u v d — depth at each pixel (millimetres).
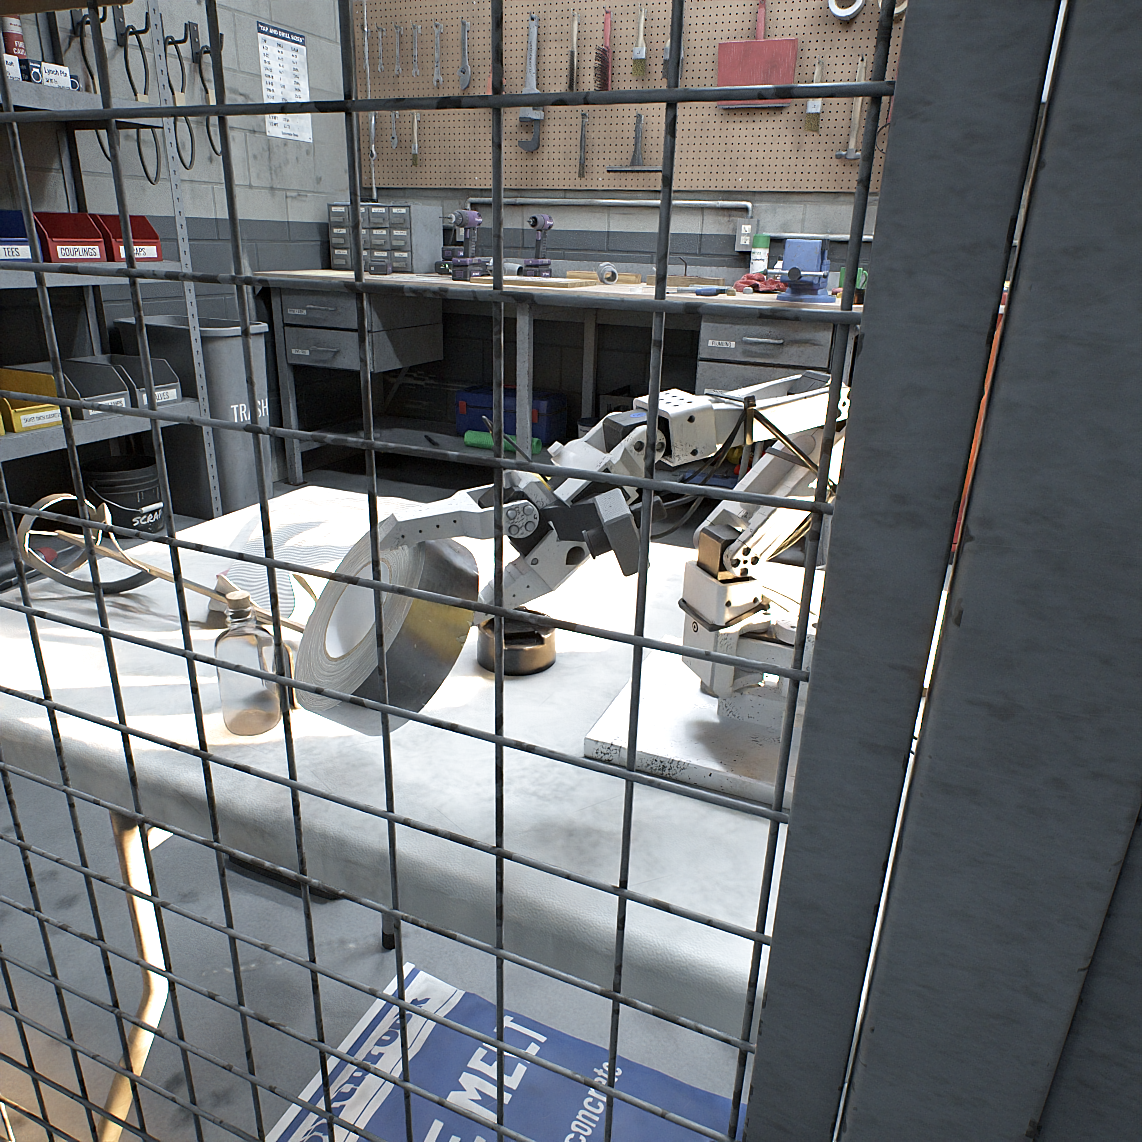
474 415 3881
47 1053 1198
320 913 1457
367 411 295
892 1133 271
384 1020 1222
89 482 2767
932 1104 261
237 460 3016
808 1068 291
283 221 3680
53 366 350
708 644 587
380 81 3840
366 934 1417
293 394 3754
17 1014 555
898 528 222
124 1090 910
